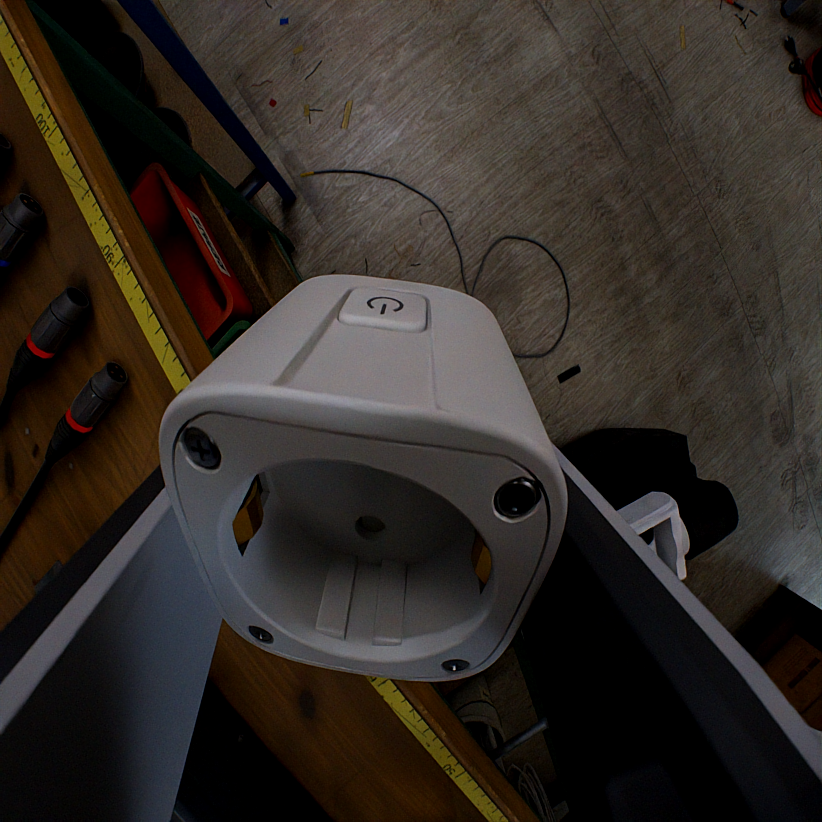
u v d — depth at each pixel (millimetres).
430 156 977
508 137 971
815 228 991
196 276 520
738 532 1103
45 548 203
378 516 62
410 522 62
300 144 970
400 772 220
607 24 929
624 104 957
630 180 982
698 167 975
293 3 921
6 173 177
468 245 1005
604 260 1008
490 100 959
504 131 969
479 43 939
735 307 1021
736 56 934
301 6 923
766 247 1000
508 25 933
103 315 187
